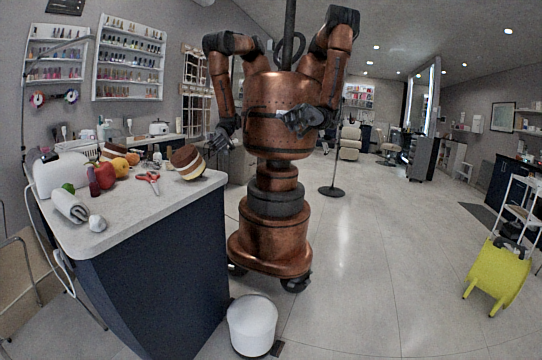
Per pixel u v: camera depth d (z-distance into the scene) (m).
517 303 0.536
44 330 0.320
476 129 3.159
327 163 4.297
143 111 1.466
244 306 0.651
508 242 0.667
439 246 1.420
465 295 0.793
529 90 1.442
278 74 0.744
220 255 0.695
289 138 0.792
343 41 0.462
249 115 0.809
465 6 1.183
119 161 0.499
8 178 0.467
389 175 3.709
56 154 0.359
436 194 2.753
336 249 1.453
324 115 0.501
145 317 0.353
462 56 2.456
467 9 1.212
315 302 0.966
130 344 0.411
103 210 0.337
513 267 0.559
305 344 0.714
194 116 2.004
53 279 0.355
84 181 0.419
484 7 0.988
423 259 1.278
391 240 1.563
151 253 0.385
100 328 0.549
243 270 1.066
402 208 2.218
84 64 0.831
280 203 0.913
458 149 3.774
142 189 0.468
